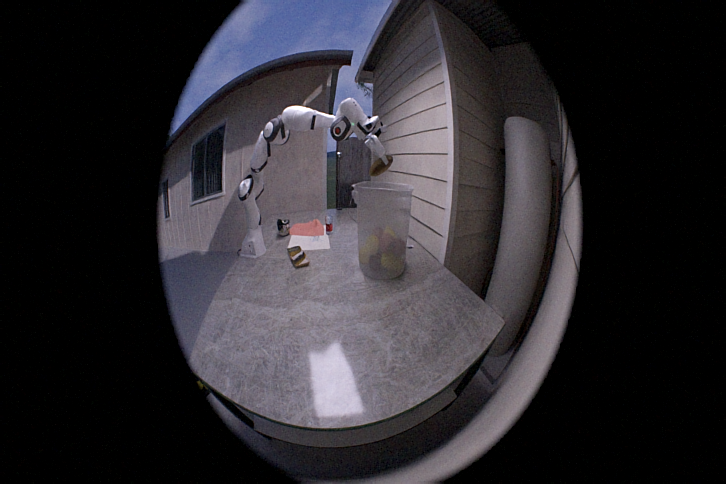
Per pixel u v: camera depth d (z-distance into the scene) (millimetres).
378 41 1568
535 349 107
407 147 1520
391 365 387
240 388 166
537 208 519
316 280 745
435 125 1067
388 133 1943
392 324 537
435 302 623
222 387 111
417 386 312
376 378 349
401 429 425
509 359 624
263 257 857
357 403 275
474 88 888
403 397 287
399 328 518
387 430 430
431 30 781
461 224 1068
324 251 1012
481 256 1258
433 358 388
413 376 344
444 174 1040
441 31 687
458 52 777
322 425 197
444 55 756
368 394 302
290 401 230
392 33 1383
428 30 819
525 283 613
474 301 581
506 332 708
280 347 383
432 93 1038
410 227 1563
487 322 449
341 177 3987
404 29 1167
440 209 1126
